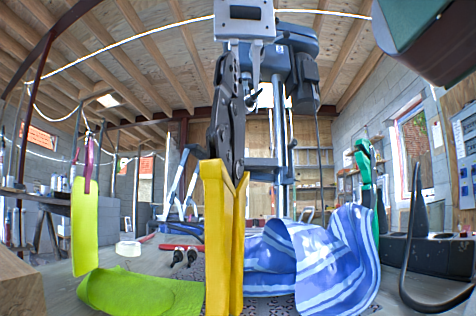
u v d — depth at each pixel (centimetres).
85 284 13.8
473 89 46.3
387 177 214.3
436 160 112.4
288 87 71.4
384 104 216.1
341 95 364.8
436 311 6.4
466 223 60.7
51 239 152.2
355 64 264.4
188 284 24.6
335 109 406.7
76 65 249.8
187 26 228.2
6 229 80.0
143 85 324.7
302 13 199.0
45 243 210.7
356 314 12.3
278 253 19.1
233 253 17.3
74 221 19.2
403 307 10.7
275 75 69.2
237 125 18.7
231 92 17.9
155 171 694.1
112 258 30.9
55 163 426.3
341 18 188.9
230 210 15.9
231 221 16.0
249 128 492.2
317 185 434.2
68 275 17.6
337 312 14.3
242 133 19.9
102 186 675.4
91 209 23.9
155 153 702.7
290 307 18.1
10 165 146.7
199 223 90.9
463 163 64.4
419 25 6.1
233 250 17.3
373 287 14.2
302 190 449.7
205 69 323.1
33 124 327.2
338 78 312.3
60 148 448.1
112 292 15.7
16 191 71.0
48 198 110.9
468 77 50.1
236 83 18.9
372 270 15.8
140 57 275.7
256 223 78.2
